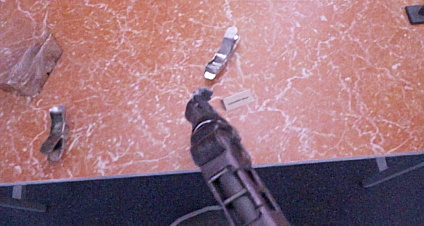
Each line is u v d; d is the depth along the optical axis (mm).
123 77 890
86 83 886
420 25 925
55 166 807
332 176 1500
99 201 1488
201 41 924
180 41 926
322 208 1451
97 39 936
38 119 853
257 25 938
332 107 843
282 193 1479
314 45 910
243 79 878
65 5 983
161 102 861
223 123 631
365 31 922
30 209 1364
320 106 845
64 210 1477
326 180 1494
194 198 1482
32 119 853
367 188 1476
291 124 830
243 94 825
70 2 986
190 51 913
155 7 970
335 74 876
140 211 1467
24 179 797
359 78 870
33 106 866
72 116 853
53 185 1519
